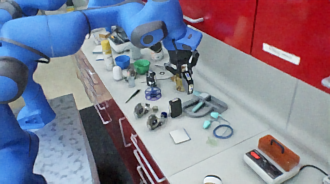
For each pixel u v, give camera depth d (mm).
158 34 765
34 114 1508
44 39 659
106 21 817
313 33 529
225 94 1446
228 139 1165
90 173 1227
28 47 649
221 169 1036
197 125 1258
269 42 635
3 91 628
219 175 1014
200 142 1165
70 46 694
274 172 941
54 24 668
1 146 762
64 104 1712
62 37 673
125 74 1729
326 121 956
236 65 1303
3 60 631
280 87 1095
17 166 798
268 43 639
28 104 1488
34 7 1173
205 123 1226
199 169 1045
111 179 2158
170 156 1114
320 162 1026
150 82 1556
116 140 2130
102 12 795
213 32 822
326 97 925
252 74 1220
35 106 1495
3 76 621
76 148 1370
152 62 1836
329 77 510
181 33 811
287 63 607
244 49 720
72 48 702
